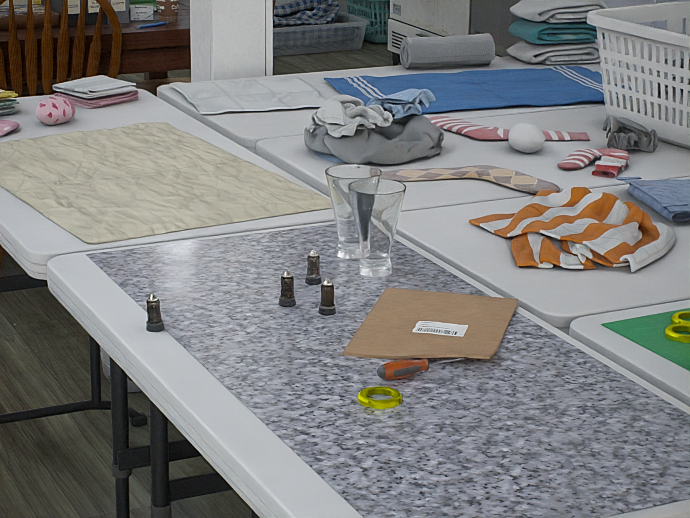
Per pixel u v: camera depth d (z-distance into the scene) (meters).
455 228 2.978
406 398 2.221
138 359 2.360
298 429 2.120
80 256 2.798
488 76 4.223
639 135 3.509
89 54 5.249
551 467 2.020
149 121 3.746
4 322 4.965
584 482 1.981
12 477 3.951
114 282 2.671
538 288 2.666
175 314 2.526
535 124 3.761
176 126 3.703
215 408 2.185
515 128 3.501
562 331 2.556
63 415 4.306
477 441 2.091
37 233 2.920
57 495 3.862
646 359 2.372
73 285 2.654
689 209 3.017
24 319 4.992
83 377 4.557
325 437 2.097
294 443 2.079
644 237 2.917
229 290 2.635
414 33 7.650
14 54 5.145
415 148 3.409
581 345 2.423
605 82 3.719
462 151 3.515
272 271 2.729
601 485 1.974
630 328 2.488
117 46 5.264
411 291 2.627
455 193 3.200
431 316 2.516
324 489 1.958
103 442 4.148
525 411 2.184
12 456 4.063
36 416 4.114
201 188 3.193
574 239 2.795
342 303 2.582
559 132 3.660
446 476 1.993
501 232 2.923
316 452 2.054
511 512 1.903
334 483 1.971
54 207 3.055
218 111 3.815
